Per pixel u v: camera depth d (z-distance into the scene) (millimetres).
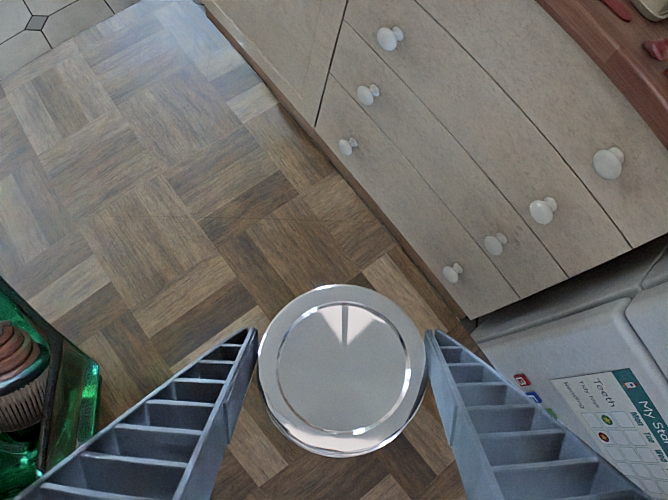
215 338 476
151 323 469
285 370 173
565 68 534
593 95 524
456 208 914
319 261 515
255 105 556
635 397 633
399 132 917
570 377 755
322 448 162
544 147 643
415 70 768
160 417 136
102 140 514
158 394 141
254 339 185
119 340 459
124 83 539
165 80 548
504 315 1124
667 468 643
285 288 501
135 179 508
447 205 933
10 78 517
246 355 169
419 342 176
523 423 134
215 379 163
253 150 540
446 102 756
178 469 107
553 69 550
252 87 563
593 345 660
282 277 504
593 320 639
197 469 110
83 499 94
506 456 121
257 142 543
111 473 108
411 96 820
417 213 1045
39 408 271
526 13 529
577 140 586
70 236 479
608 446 763
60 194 489
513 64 598
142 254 487
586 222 656
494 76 639
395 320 179
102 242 483
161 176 514
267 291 498
